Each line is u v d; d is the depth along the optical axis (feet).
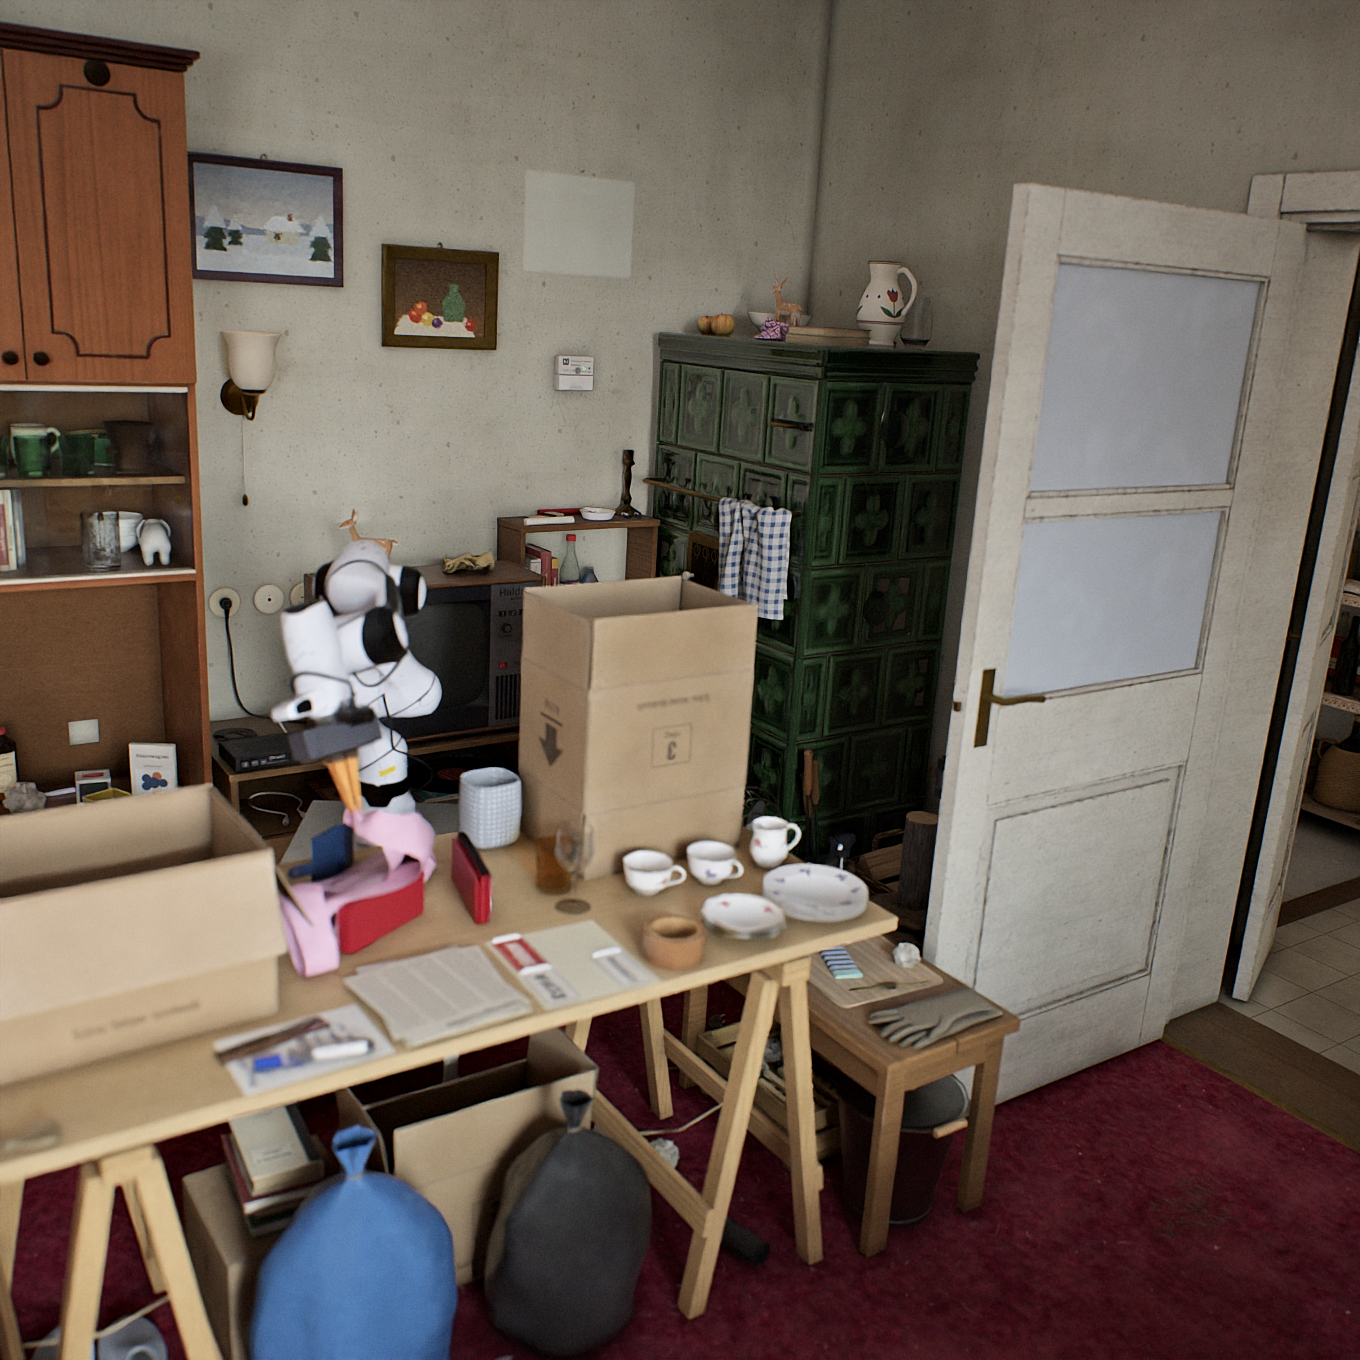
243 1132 7.629
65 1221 8.390
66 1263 8.036
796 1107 7.955
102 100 8.822
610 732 7.754
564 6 11.928
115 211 9.036
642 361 13.334
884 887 11.839
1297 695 11.233
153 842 6.718
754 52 13.130
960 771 8.931
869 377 11.340
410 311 11.852
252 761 10.597
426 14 11.273
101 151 8.896
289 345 11.354
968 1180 8.896
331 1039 6.099
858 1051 8.230
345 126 11.142
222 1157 9.089
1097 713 9.611
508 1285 7.396
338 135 11.129
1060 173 11.317
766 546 11.450
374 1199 6.757
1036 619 9.051
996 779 9.167
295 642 6.884
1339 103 9.259
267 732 11.583
